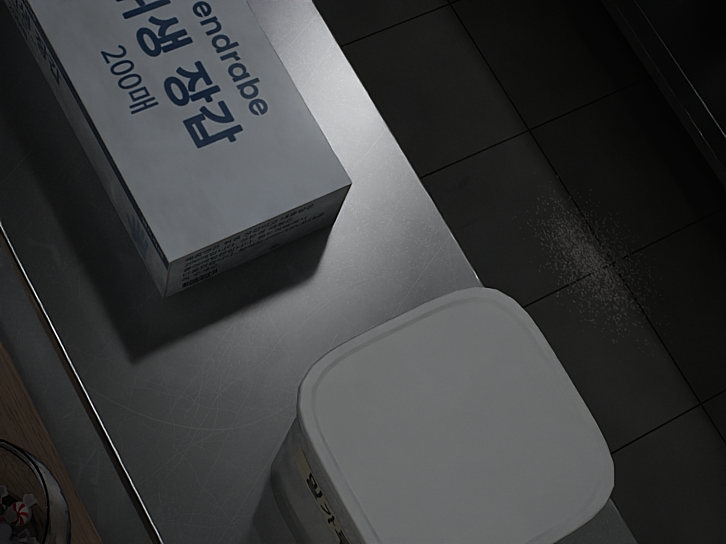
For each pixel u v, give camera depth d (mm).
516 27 2566
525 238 2405
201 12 814
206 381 796
